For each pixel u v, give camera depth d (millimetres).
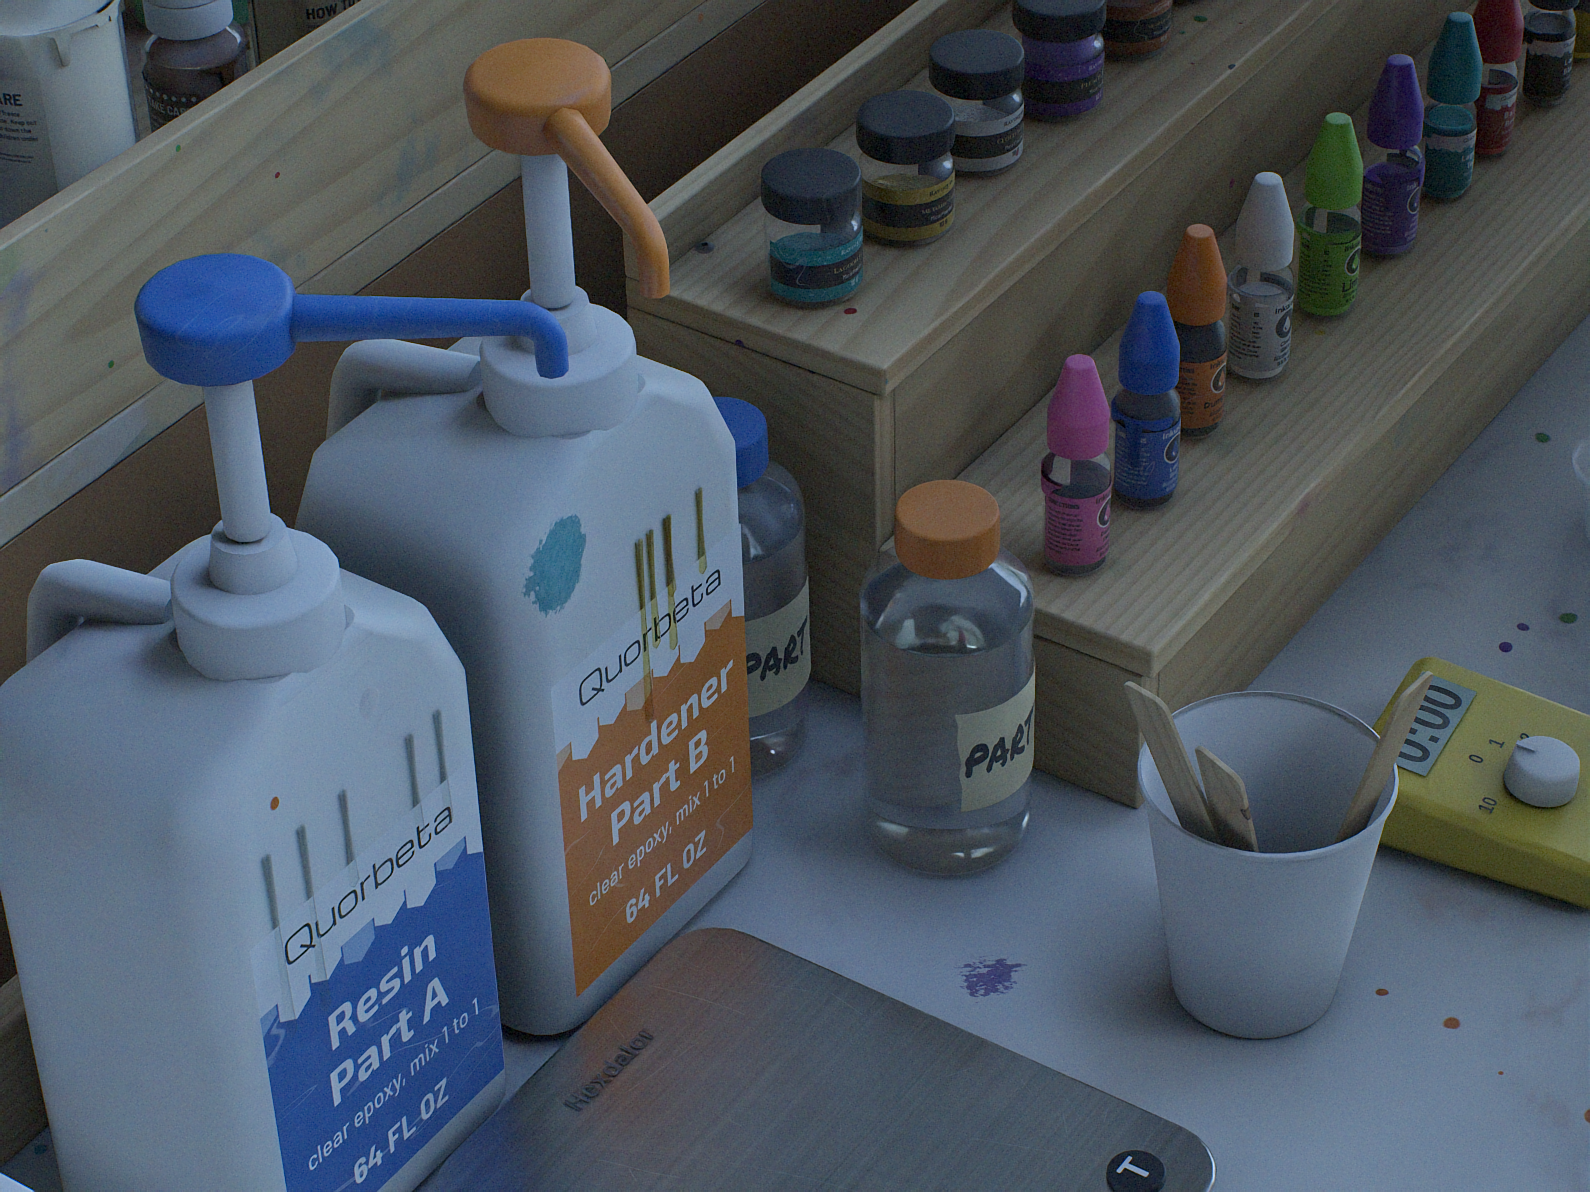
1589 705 1299
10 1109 1131
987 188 1309
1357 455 1315
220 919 992
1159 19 1371
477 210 1293
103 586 1031
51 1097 1086
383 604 1027
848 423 1242
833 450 1253
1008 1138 1113
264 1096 1034
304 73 1186
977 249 1276
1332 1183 1119
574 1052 1147
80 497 1162
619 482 1091
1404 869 1232
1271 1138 1135
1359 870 1128
